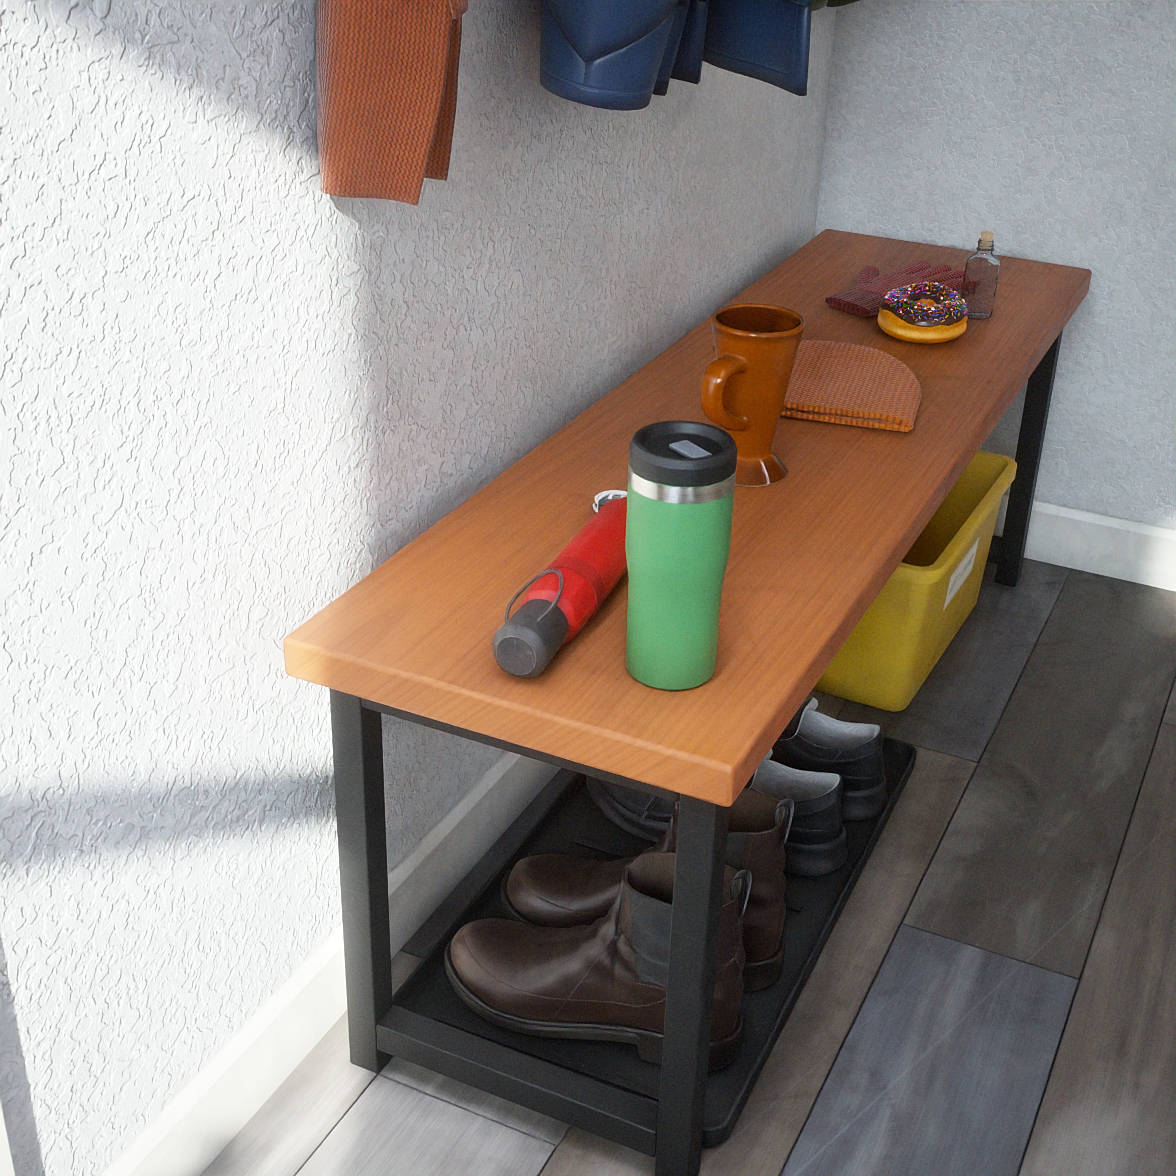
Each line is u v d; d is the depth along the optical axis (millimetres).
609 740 1133
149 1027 1247
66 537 1033
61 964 1129
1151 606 2273
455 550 1368
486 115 1396
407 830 1577
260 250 1148
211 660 1210
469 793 1682
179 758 1201
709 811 1159
